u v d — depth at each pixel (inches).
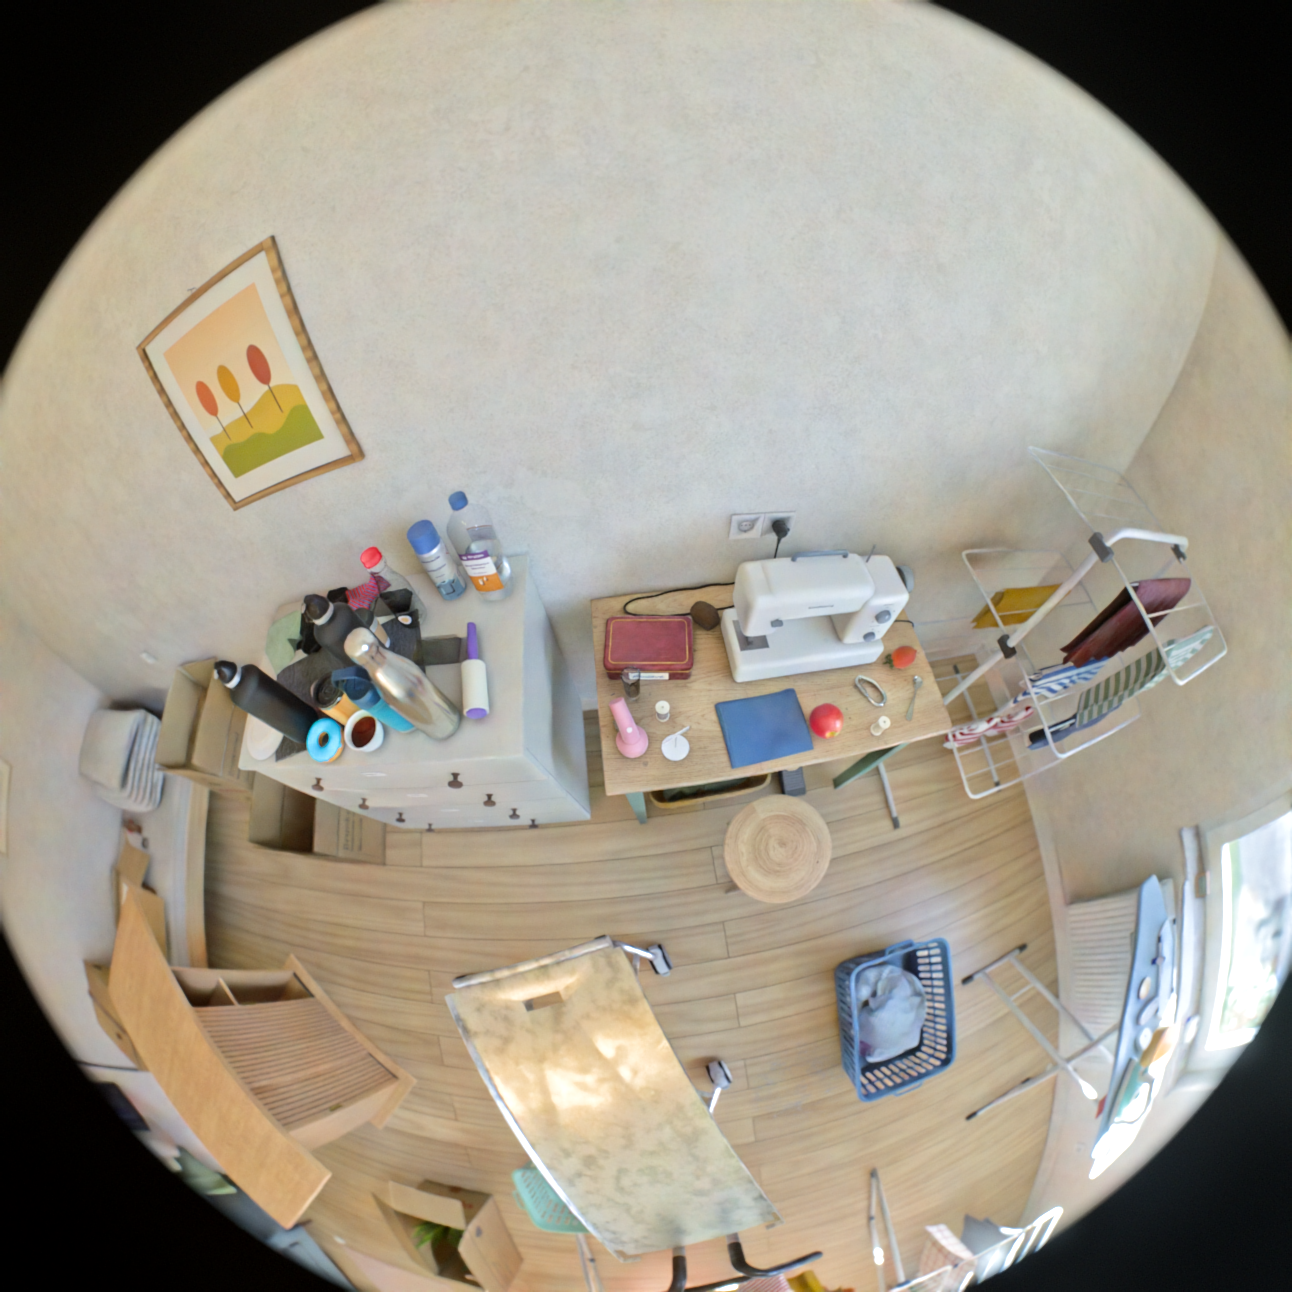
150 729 43.40
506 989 22.85
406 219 13.25
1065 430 29.04
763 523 40.03
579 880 58.15
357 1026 42.58
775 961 51.33
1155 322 12.90
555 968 23.81
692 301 21.66
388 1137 30.70
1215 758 20.55
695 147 12.33
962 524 42.45
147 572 26.68
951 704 70.12
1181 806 25.54
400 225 13.45
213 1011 21.40
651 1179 14.62
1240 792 14.87
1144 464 28.59
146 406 13.58
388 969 48.98
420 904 55.11
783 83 7.61
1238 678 17.39
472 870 58.40
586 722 70.54
